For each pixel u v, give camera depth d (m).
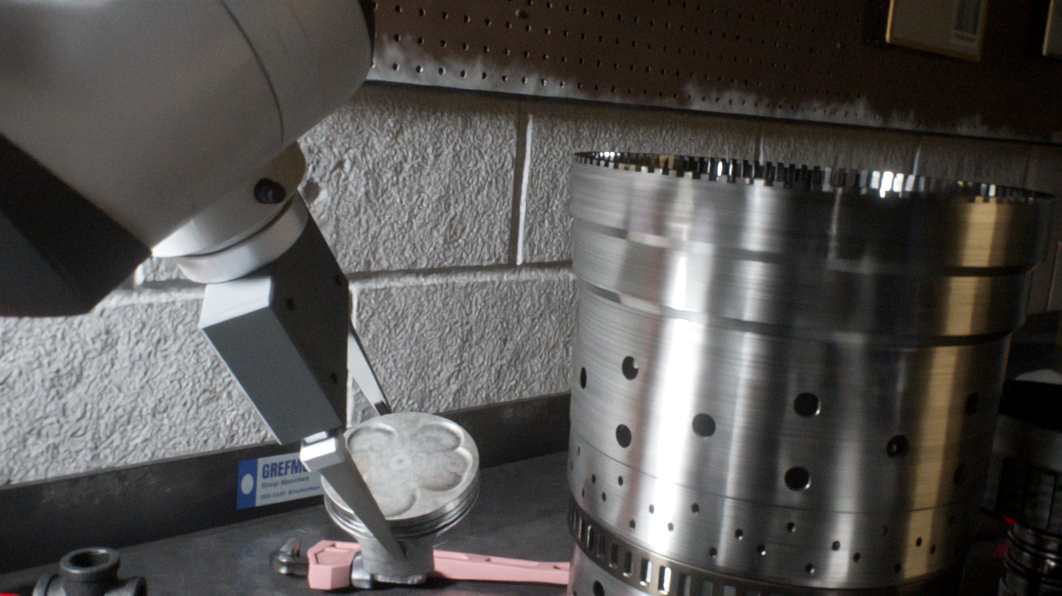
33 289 0.292
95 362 0.814
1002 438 0.716
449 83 0.951
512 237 1.084
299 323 0.469
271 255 0.462
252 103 0.322
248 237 0.454
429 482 0.583
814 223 0.464
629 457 0.540
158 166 0.303
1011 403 0.831
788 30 1.273
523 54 1.010
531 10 0.998
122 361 0.829
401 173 0.971
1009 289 0.505
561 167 1.105
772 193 0.467
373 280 0.978
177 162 0.308
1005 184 1.817
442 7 0.930
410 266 0.998
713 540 0.515
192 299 0.857
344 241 0.944
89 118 0.285
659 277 0.507
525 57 1.005
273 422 0.482
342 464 0.505
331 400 0.481
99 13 0.291
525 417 1.124
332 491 0.576
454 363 1.057
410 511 0.562
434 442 0.613
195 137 0.310
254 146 0.333
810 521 0.502
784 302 0.478
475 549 0.905
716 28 1.183
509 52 0.990
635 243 0.518
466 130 1.012
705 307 0.493
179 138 0.305
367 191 0.949
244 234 0.452
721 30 1.189
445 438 0.618
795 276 0.475
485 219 1.049
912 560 0.518
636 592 0.554
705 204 0.482
